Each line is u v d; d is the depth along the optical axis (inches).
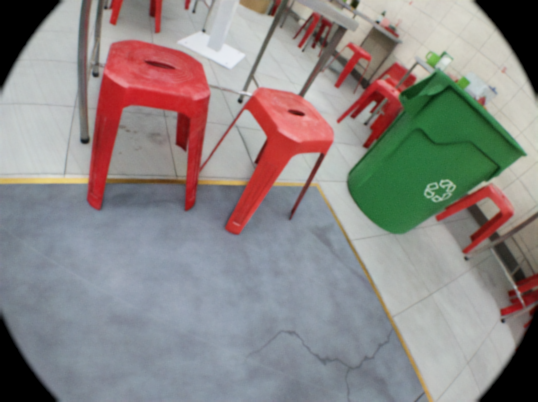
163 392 22.90
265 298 34.32
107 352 22.84
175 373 24.45
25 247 24.52
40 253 25.03
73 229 28.34
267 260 38.26
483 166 40.68
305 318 35.08
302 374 29.99
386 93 72.91
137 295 27.48
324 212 51.62
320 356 32.48
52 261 25.22
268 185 32.88
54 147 33.37
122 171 36.37
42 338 20.62
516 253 79.46
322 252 44.42
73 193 30.90
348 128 86.00
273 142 29.55
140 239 31.57
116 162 36.81
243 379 26.90
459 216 85.68
